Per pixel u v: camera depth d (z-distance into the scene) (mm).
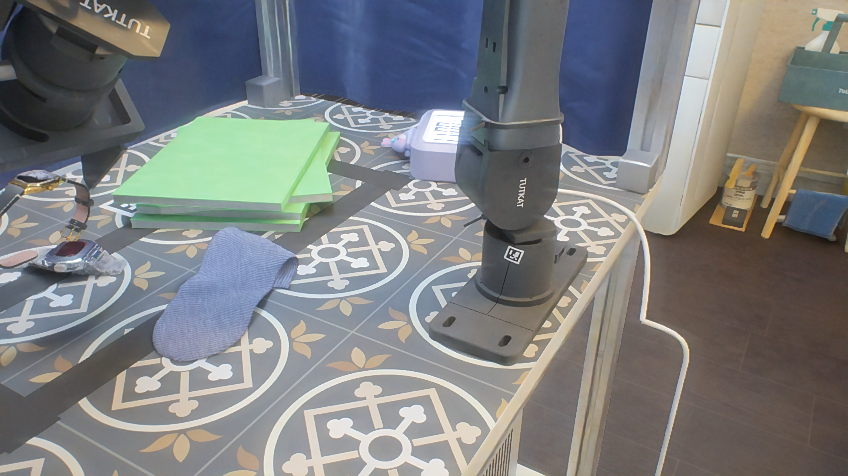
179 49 914
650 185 787
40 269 623
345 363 514
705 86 2050
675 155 2187
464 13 897
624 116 849
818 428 1564
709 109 2111
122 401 477
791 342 1837
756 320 1920
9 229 687
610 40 807
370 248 664
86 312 567
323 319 562
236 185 699
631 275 891
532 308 562
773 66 2438
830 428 1565
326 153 824
